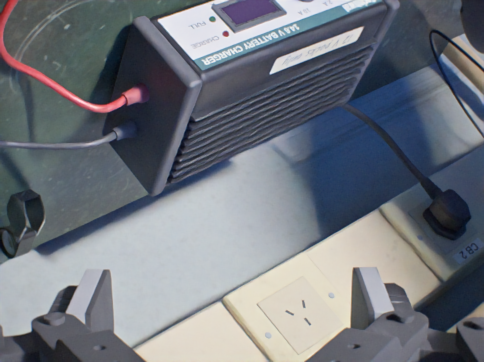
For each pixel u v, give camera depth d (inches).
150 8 23.27
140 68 23.20
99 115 25.71
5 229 26.51
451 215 29.90
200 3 23.84
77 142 26.04
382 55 36.70
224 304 26.56
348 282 28.47
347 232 29.72
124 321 29.61
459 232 30.46
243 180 34.94
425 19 36.80
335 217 35.23
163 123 23.33
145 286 30.69
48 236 29.36
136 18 22.74
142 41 22.67
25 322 28.41
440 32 37.34
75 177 27.56
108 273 10.12
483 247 30.81
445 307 34.16
